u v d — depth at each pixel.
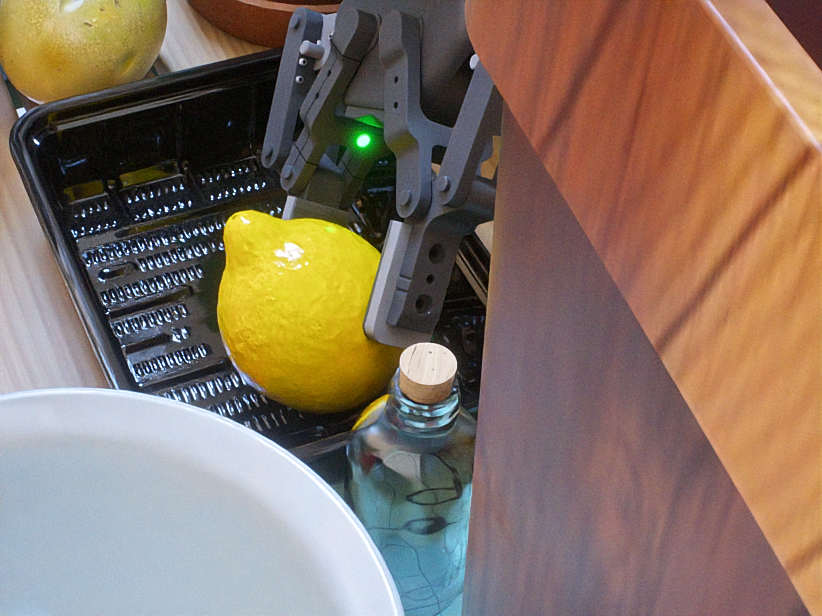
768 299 0.200
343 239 0.529
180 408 0.410
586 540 0.304
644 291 0.233
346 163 0.582
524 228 0.295
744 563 0.240
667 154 0.217
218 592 0.444
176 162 0.633
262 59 0.626
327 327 0.515
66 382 0.564
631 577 0.286
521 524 0.341
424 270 0.512
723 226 0.207
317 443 0.503
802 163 0.186
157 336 0.573
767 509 0.211
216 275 0.599
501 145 0.300
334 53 0.555
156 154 0.627
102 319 0.532
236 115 0.633
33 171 0.574
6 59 0.624
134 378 0.564
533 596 0.345
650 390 0.258
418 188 0.508
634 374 0.263
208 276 0.599
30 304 0.586
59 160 0.608
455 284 0.575
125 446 0.412
